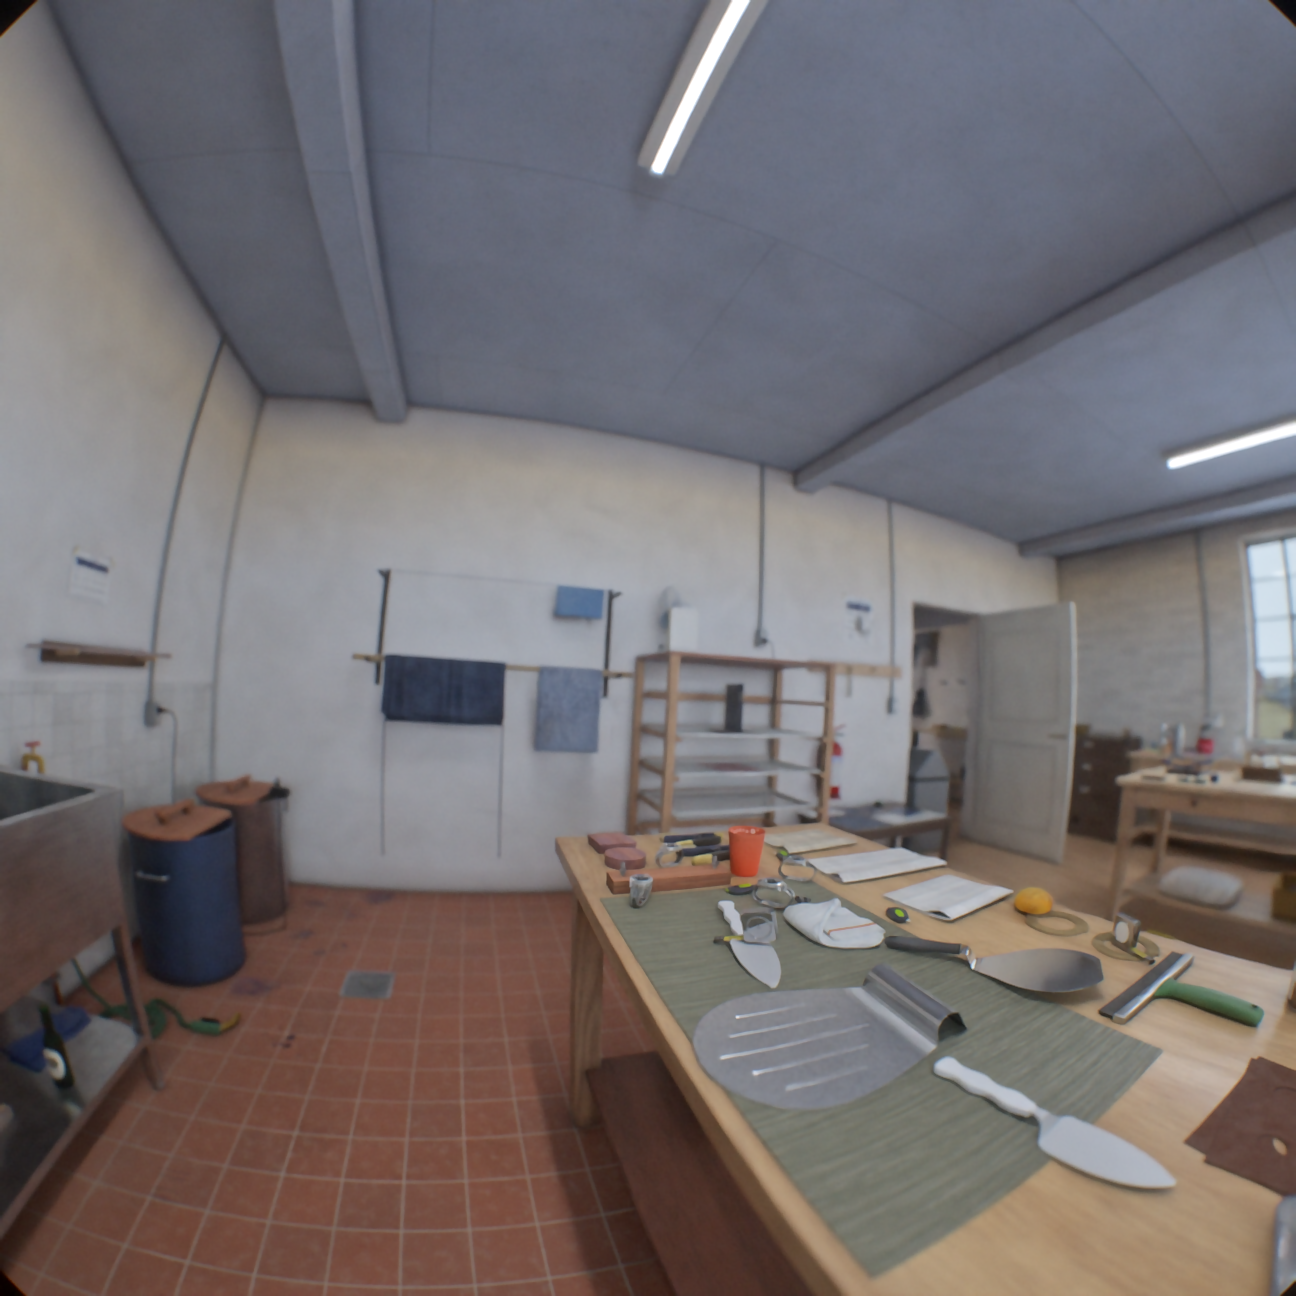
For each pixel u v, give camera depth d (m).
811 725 3.514
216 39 0.523
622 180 1.294
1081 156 0.843
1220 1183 0.135
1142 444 2.286
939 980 0.564
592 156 1.196
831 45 0.754
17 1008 0.619
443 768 2.744
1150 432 2.142
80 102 0.456
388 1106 1.047
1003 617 3.917
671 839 1.250
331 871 2.495
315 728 2.524
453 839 2.735
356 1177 0.771
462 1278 0.570
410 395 2.651
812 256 1.573
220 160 0.928
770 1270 0.522
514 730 2.884
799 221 1.413
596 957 1.151
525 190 1.324
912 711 6.640
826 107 0.952
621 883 0.902
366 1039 1.321
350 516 2.634
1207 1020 0.328
